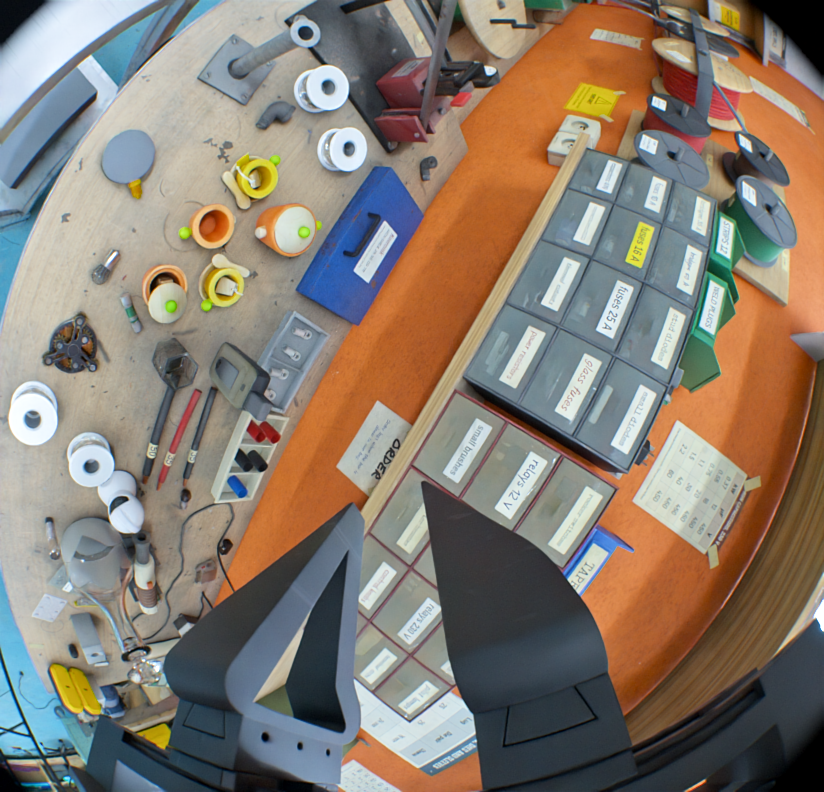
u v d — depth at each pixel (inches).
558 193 14.40
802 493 8.63
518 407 14.21
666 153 12.97
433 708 18.32
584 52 21.01
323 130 14.70
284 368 22.89
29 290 7.34
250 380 15.53
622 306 12.64
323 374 26.83
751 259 12.27
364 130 16.58
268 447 24.77
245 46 7.96
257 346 20.20
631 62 18.00
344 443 25.65
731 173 12.33
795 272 10.90
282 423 24.37
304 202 17.01
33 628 10.00
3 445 8.09
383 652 14.69
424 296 24.78
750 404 13.18
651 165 13.45
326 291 20.41
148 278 11.15
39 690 26.19
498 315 15.28
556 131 21.81
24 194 12.85
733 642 8.31
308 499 26.32
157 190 10.29
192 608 26.51
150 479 17.55
